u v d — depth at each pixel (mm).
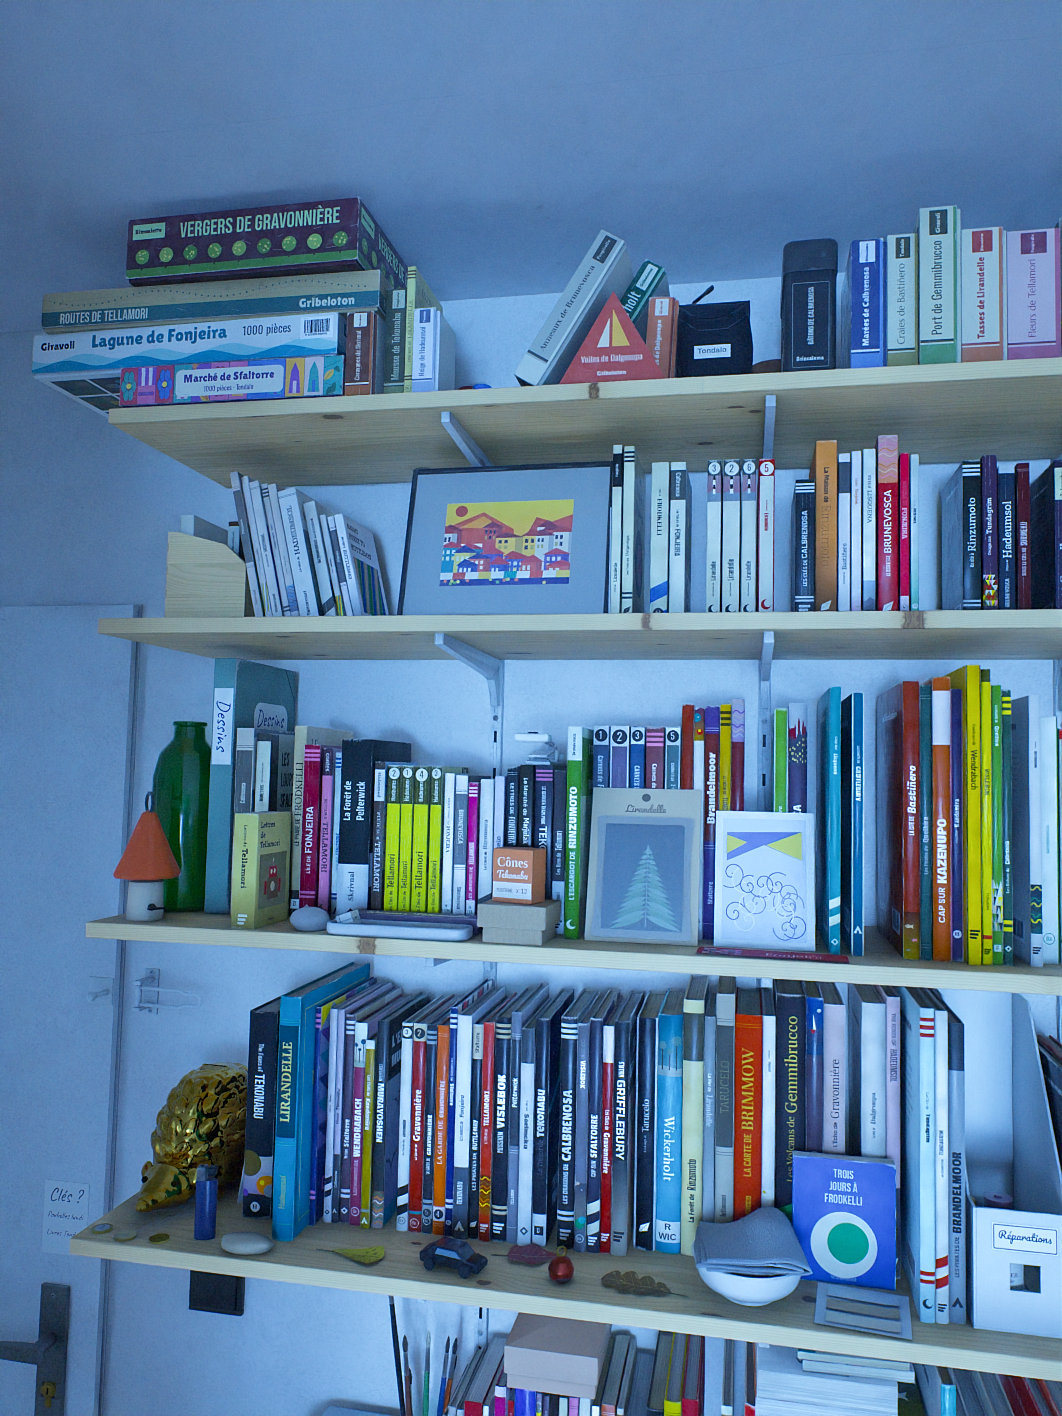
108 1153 1466
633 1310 1032
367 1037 1221
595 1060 1163
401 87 1014
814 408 1123
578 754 1144
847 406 1115
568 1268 1077
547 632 1114
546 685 1402
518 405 1134
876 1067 1122
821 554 1109
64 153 1136
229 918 1231
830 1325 1005
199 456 1347
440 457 1329
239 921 1156
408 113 1054
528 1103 1171
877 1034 1124
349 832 1214
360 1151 1210
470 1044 1190
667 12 907
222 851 1270
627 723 1376
